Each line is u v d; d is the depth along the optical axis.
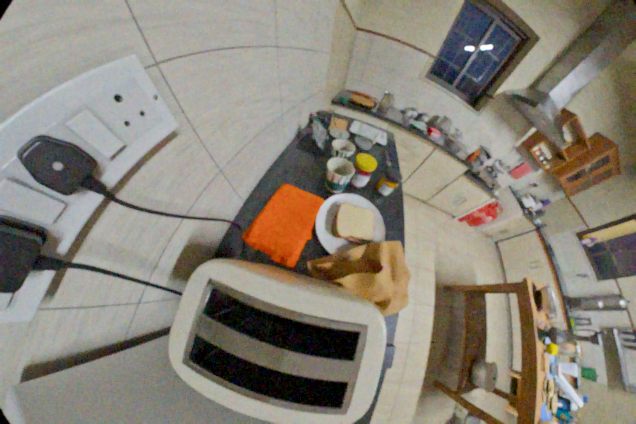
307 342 0.109
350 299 0.121
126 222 0.080
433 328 0.886
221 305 0.118
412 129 0.867
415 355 0.760
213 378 0.058
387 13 0.443
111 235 0.063
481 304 0.805
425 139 0.886
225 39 0.097
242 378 0.071
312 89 0.479
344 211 0.349
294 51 0.245
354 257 0.301
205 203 0.215
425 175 1.229
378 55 0.757
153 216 0.116
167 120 0.083
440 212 1.636
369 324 0.105
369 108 0.912
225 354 0.092
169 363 0.080
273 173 0.418
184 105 0.107
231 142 0.227
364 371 0.082
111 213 0.062
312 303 0.111
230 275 0.110
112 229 0.064
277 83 0.266
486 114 0.716
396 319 0.258
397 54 0.696
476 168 0.911
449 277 1.167
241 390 0.059
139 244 0.099
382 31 0.575
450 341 0.810
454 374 0.619
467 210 1.345
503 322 0.862
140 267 0.100
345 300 0.117
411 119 1.025
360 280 0.239
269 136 0.354
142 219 0.100
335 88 0.852
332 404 0.065
